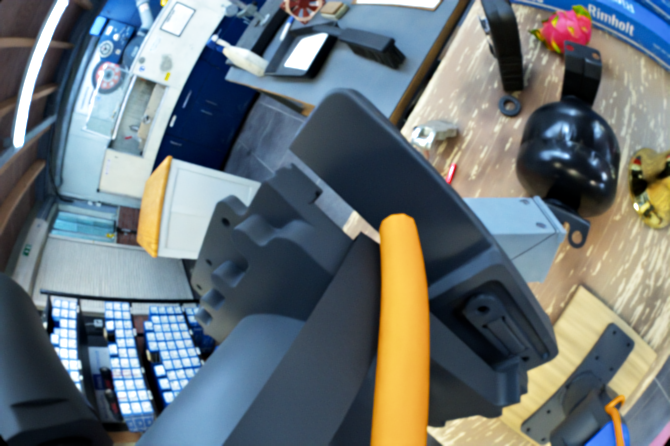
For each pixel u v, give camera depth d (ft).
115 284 7.062
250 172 7.472
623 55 0.414
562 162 0.503
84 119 6.953
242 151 8.122
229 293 0.178
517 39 0.586
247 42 2.828
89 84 6.300
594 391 0.308
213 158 8.355
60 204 7.407
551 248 0.372
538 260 0.396
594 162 0.424
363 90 1.559
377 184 0.174
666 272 0.303
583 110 0.442
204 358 6.915
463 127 1.130
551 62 0.784
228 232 0.171
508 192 0.956
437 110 1.235
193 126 7.190
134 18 4.618
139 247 9.598
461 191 1.109
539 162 0.583
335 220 4.969
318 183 5.432
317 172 0.188
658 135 0.345
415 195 0.166
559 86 0.770
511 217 0.423
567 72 0.480
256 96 8.318
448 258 0.177
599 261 0.618
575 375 0.530
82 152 7.665
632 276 0.472
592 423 0.220
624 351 0.380
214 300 0.217
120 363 3.322
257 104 8.107
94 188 9.028
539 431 0.536
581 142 0.450
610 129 0.392
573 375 0.538
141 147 6.630
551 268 0.778
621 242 0.543
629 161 0.517
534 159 0.603
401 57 1.359
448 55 1.206
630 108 0.471
